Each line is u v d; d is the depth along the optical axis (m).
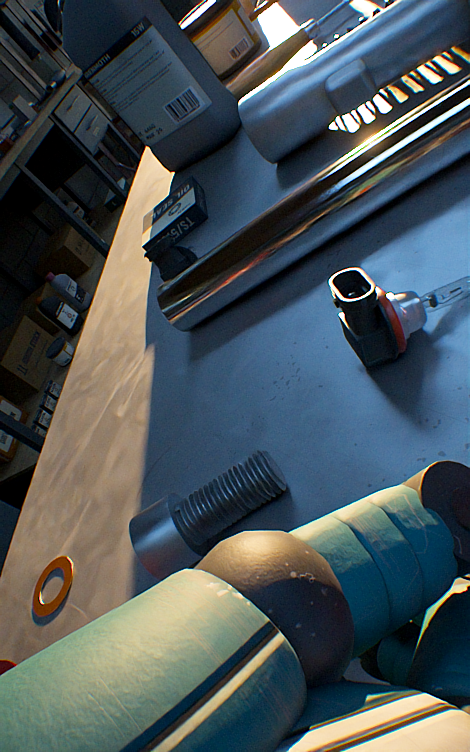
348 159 0.274
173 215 0.446
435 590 0.072
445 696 0.061
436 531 0.073
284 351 0.272
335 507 0.198
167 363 0.343
